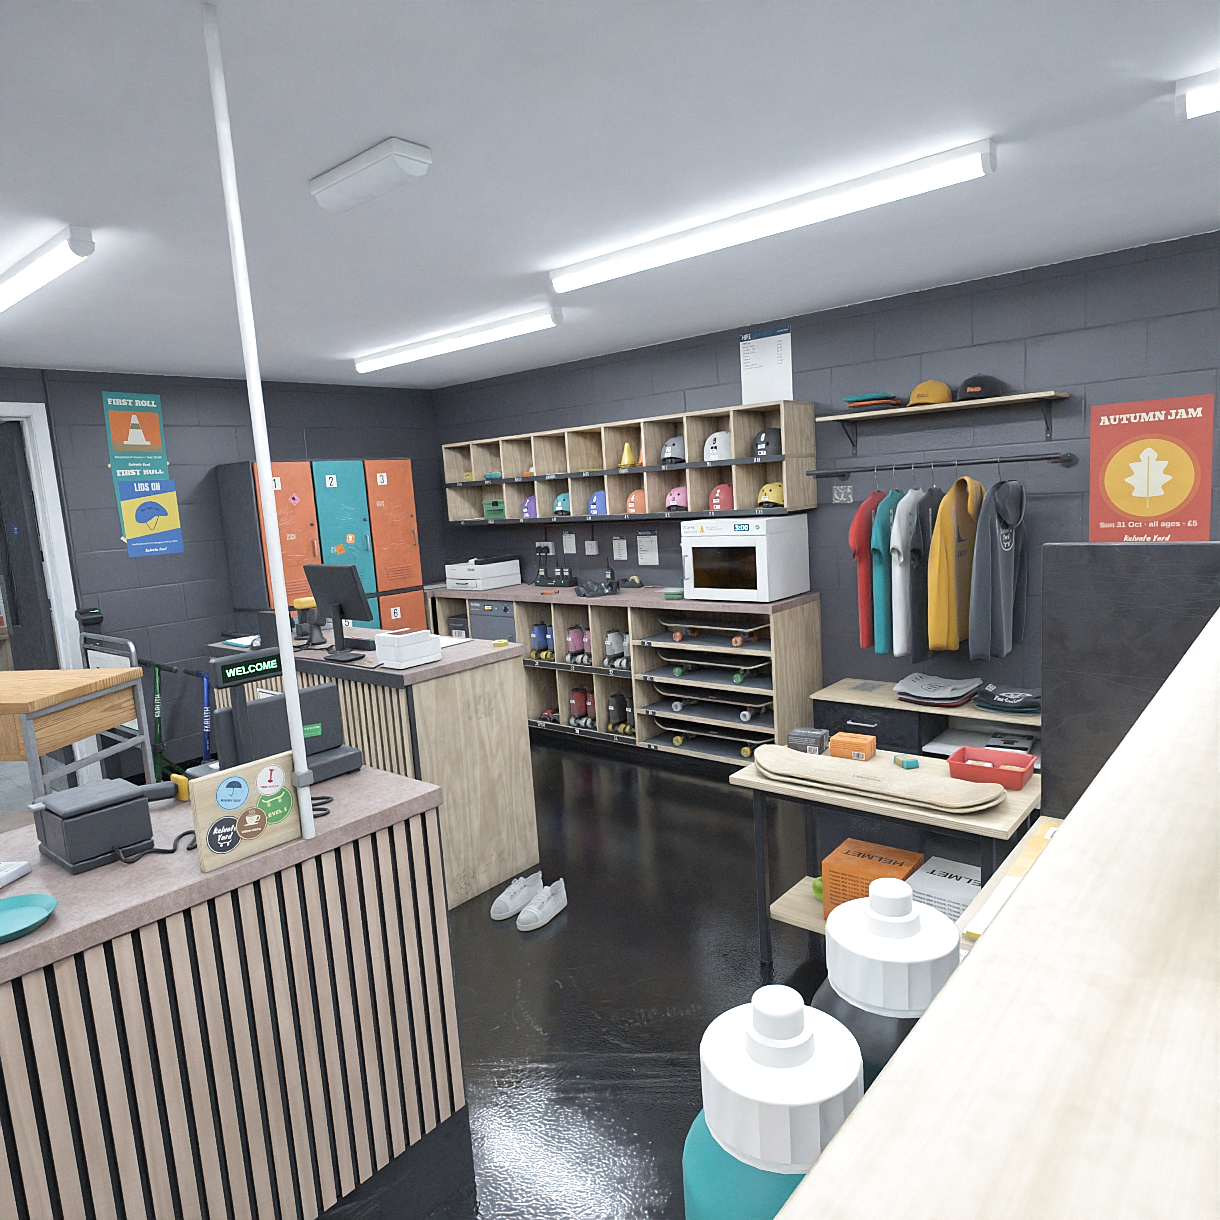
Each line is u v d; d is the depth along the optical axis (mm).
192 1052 1414
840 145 2118
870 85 1799
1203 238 3220
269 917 1508
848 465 4265
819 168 2268
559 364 5412
